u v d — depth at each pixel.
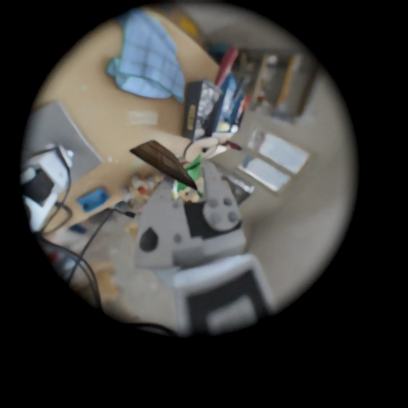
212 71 0.244
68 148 0.090
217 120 0.379
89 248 0.794
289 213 0.979
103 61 0.065
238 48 0.591
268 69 0.565
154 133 0.251
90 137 0.124
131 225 0.416
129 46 0.072
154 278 0.831
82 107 0.085
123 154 0.208
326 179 0.512
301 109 0.581
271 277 0.467
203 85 0.209
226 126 0.485
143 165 0.282
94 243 0.867
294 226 0.724
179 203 0.052
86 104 0.088
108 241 1.087
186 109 0.276
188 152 0.445
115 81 0.100
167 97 0.210
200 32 0.443
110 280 1.287
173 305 0.527
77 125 0.093
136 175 0.266
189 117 0.282
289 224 0.839
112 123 0.148
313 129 0.601
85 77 0.061
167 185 0.076
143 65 0.107
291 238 0.646
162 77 0.146
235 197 2.195
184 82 0.211
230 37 0.453
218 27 0.356
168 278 0.246
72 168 0.108
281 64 0.517
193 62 0.179
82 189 0.145
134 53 0.086
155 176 0.356
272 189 1.437
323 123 0.464
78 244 0.350
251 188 1.631
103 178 0.187
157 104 0.203
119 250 1.039
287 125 0.883
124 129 0.178
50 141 0.058
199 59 0.182
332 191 0.378
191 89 0.225
